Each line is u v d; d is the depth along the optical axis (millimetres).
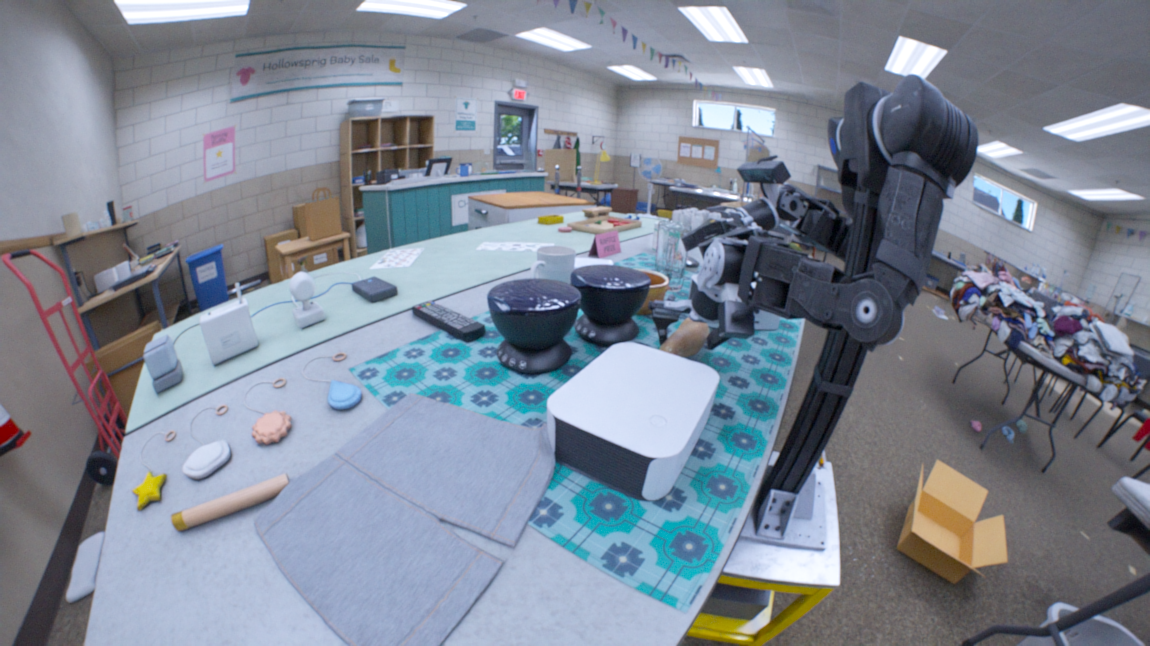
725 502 351
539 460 404
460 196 2973
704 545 302
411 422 448
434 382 544
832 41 2355
